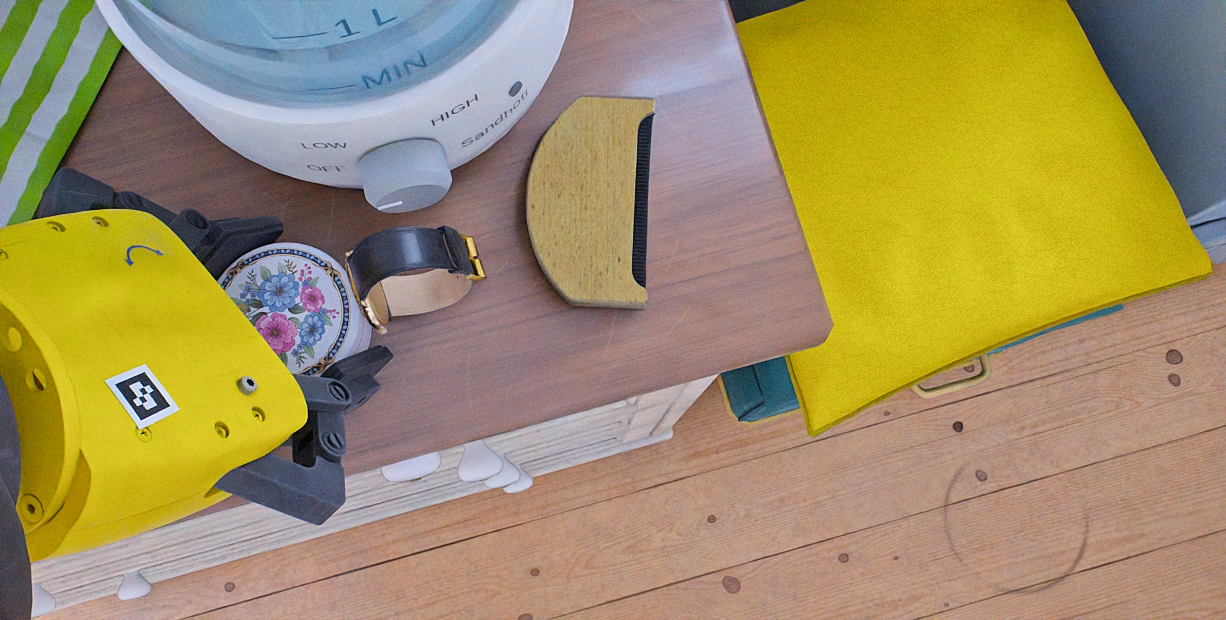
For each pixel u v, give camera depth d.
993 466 1.264
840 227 0.809
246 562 1.245
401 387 0.439
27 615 0.121
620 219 0.444
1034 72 0.827
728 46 0.468
